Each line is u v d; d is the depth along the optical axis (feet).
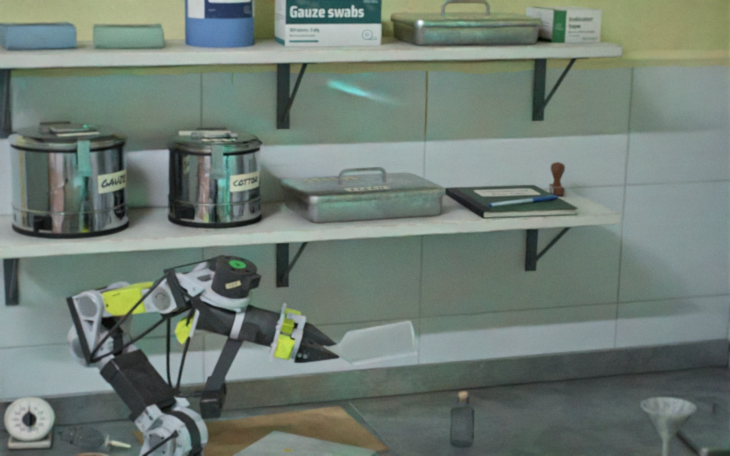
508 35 8.023
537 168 8.944
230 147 7.670
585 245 9.176
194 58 7.454
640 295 9.388
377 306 8.846
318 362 8.818
